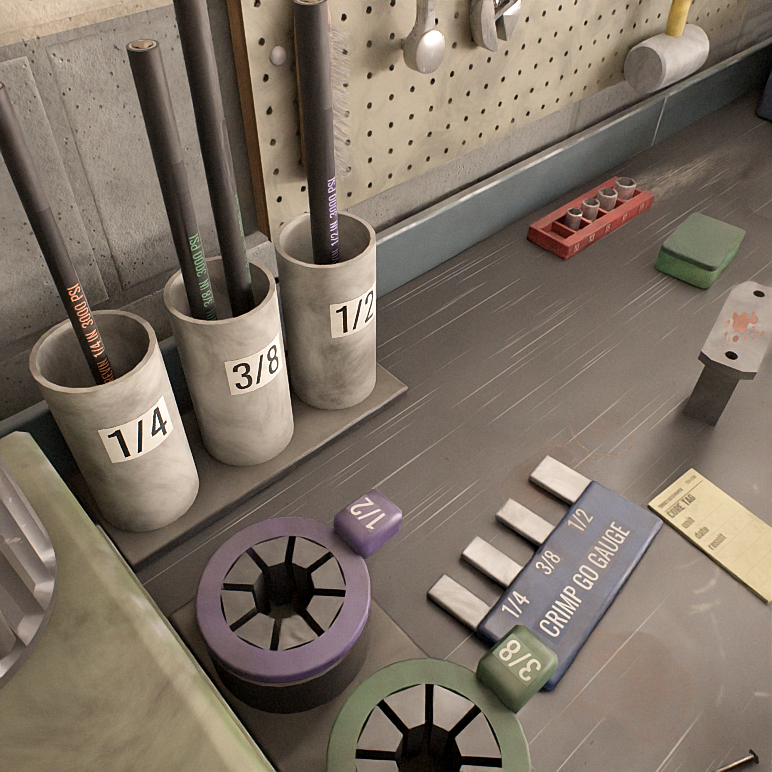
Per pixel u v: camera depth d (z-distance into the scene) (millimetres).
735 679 484
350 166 629
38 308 526
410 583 532
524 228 865
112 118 485
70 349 491
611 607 520
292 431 615
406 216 761
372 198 709
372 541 463
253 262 529
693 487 592
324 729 448
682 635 505
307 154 494
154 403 475
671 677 484
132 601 343
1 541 302
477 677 412
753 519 570
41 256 505
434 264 802
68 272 411
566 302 766
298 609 504
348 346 587
